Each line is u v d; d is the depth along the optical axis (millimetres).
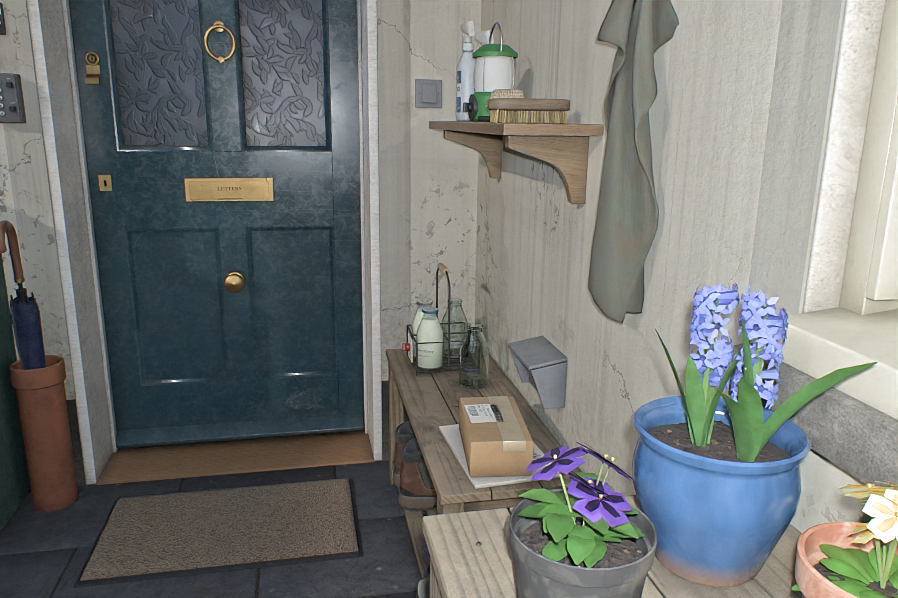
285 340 2628
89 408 2301
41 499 2166
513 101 1389
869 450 677
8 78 1964
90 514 2165
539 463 583
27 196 2090
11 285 2143
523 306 1904
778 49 853
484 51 1650
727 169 970
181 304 2521
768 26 875
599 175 1387
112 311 2468
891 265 783
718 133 988
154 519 2123
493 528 763
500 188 2081
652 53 1068
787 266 852
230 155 2420
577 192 1450
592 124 1351
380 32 2173
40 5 1998
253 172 2448
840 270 833
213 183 2424
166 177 2397
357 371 2699
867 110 789
